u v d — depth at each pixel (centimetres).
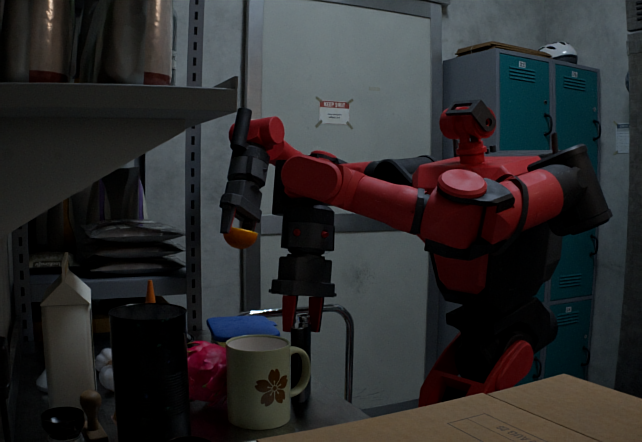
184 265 150.2
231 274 257.9
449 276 125.4
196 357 93.8
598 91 290.2
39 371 108.8
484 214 97.2
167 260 150.4
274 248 260.9
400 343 292.6
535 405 43.6
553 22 319.6
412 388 298.0
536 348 136.3
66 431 71.5
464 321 128.3
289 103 258.7
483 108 116.0
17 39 49.5
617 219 287.7
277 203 106.4
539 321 134.1
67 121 57.3
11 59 49.9
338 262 274.6
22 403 91.8
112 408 93.3
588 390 46.2
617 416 40.4
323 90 265.0
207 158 249.5
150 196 240.5
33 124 55.8
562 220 107.6
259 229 256.5
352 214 275.0
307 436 38.7
